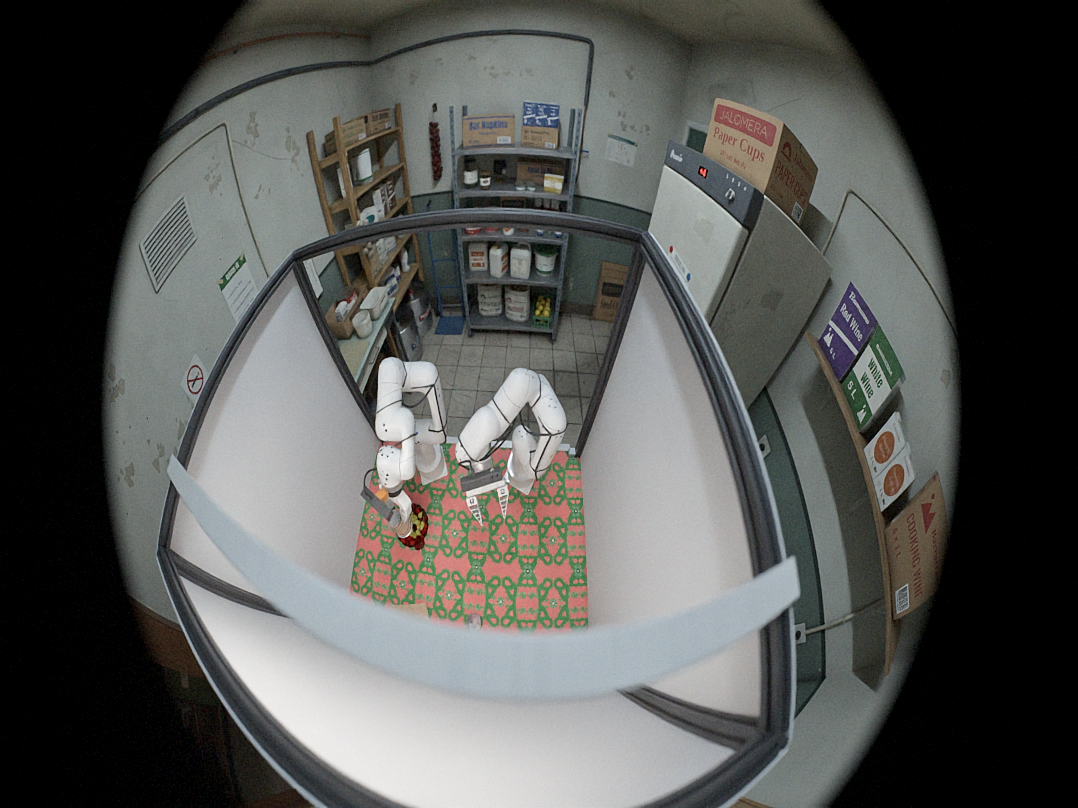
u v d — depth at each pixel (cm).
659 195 92.0
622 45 99.5
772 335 70.8
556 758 20.2
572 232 48.9
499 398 69.3
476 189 168.6
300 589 11.2
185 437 13.9
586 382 244.5
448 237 231.5
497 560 92.2
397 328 176.1
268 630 24.0
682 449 38.5
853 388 33.6
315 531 61.7
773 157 35.7
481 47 107.4
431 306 289.2
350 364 128.4
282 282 43.7
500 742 24.2
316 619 10.6
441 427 85.3
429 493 103.1
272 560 11.4
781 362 83.5
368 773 9.6
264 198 58.9
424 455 95.0
